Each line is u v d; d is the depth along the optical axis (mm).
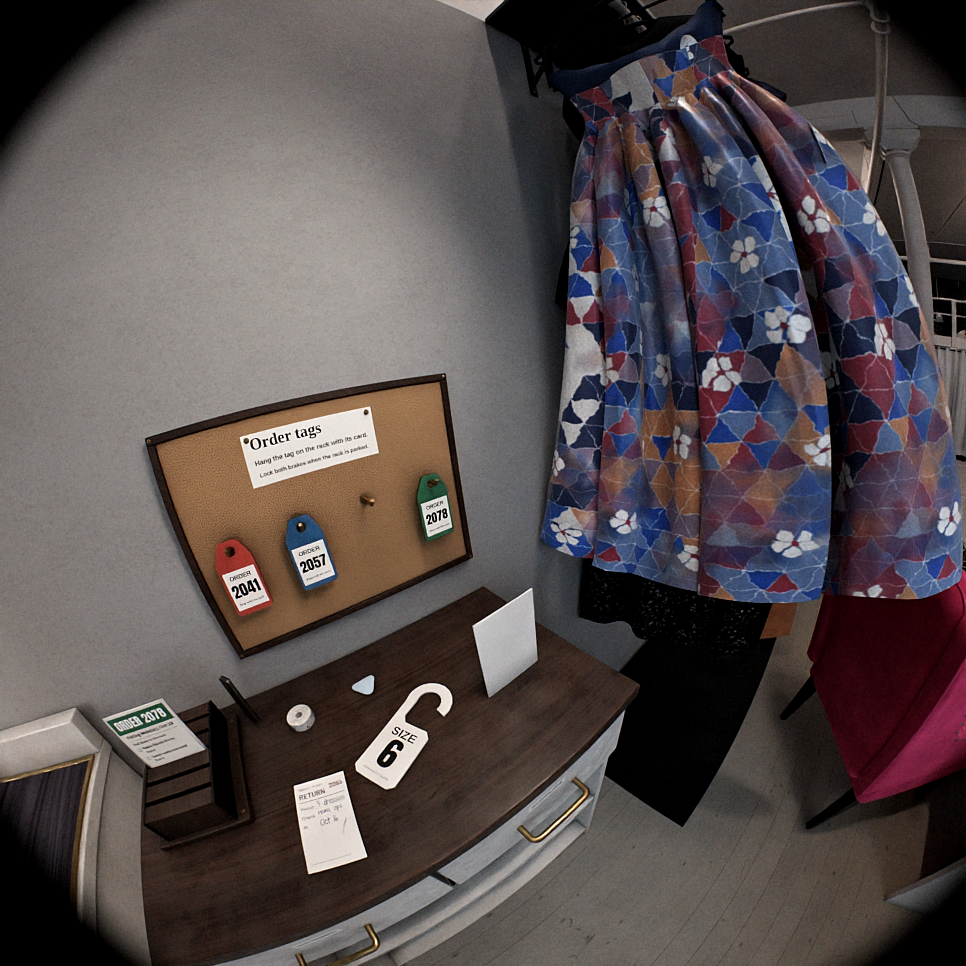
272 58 200
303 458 430
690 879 484
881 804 381
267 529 410
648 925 384
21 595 152
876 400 267
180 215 239
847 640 602
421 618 636
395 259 466
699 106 271
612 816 763
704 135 284
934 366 213
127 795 190
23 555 160
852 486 324
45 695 155
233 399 363
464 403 612
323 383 444
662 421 551
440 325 547
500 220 571
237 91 201
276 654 450
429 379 533
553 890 549
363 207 406
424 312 522
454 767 328
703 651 1383
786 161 235
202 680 362
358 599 522
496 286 602
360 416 475
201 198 249
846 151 1487
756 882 391
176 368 301
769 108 217
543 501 805
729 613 680
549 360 732
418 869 201
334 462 462
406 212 452
